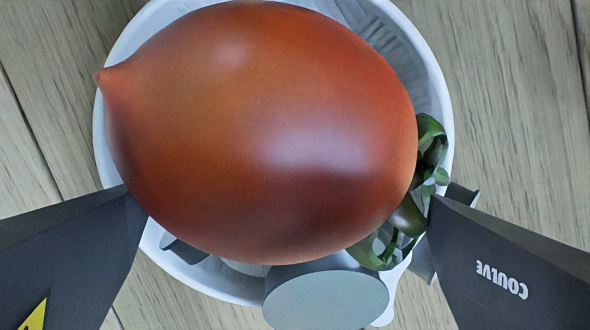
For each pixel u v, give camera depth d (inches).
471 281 3.52
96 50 9.02
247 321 10.55
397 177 3.48
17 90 9.35
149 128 2.90
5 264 2.47
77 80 9.22
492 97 8.80
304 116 2.94
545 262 2.73
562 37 8.42
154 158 2.92
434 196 4.28
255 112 2.84
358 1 7.07
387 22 7.08
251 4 3.25
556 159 9.06
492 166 9.18
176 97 2.85
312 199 3.06
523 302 2.92
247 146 2.84
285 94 2.91
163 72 2.92
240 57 2.89
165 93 2.88
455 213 3.76
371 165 3.21
